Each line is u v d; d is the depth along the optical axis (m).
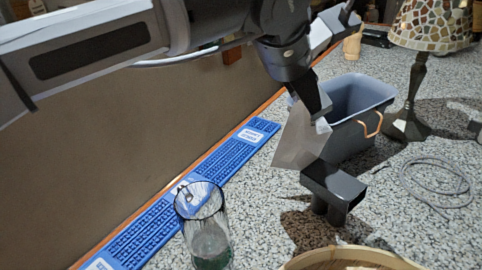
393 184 0.583
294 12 0.237
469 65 0.938
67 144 1.386
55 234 1.469
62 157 1.384
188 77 1.888
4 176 1.210
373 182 0.592
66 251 1.547
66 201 1.465
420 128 0.684
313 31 0.336
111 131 1.556
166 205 0.592
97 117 1.468
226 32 0.215
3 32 0.155
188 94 1.934
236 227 0.541
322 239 0.503
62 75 0.163
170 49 0.199
